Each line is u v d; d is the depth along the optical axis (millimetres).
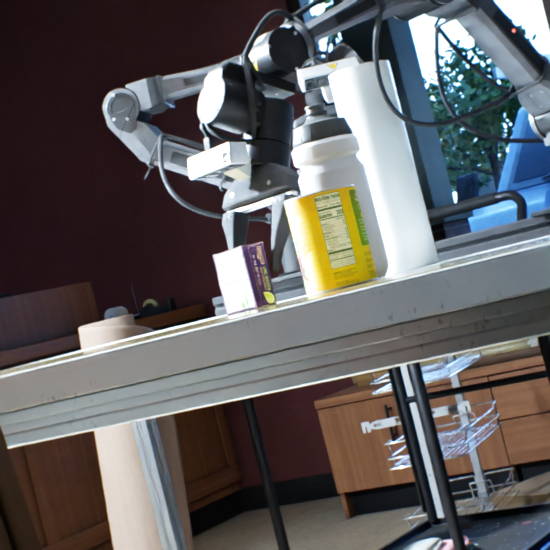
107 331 2996
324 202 1470
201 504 6001
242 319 1102
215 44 6119
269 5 5976
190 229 6278
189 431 6043
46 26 6532
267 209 6083
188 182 6257
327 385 6035
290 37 1713
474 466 4428
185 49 6193
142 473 2974
